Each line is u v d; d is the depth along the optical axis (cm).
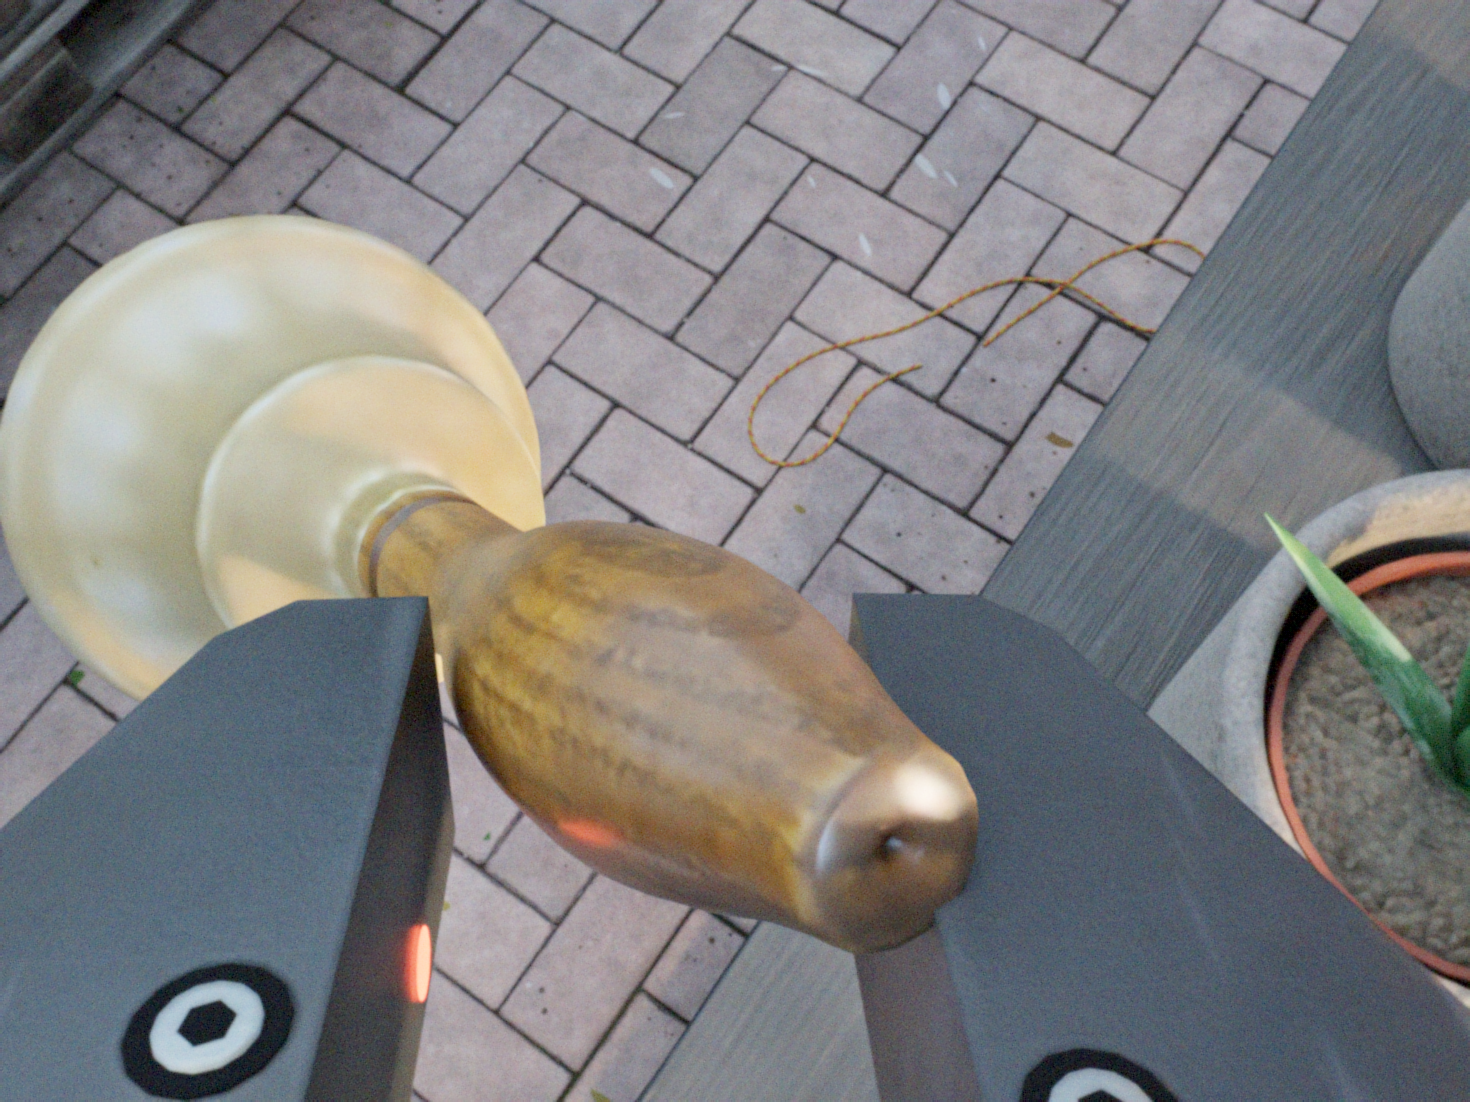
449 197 164.5
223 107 171.0
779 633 8.2
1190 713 32.3
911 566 144.9
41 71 161.8
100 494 17.5
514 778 9.0
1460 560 32.0
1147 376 44.4
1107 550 42.4
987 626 10.0
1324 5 168.2
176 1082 6.3
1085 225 158.8
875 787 7.0
